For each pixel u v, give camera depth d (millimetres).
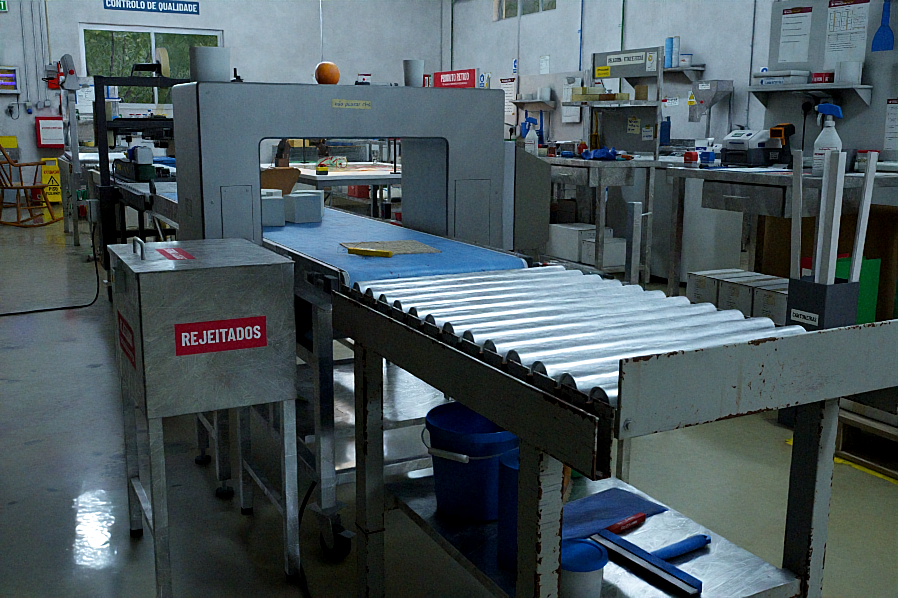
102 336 4584
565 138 6817
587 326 1640
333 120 2589
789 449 3059
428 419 1908
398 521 2487
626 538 1774
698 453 3016
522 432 1331
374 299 1875
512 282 2014
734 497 2663
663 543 1754
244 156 2487
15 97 11500
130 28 12068
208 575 2184
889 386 1418
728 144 4145
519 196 2932
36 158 11735
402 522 2481
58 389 3679
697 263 6054
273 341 2021
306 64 13187
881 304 3890
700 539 1725
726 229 6124
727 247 6157
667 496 2666
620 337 1506
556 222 6723
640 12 9899
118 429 3209
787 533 1663
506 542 1642
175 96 2653
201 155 2433
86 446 3039
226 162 2467
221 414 2597
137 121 5254
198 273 1917
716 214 6058
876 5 3719
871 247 3921
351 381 3039
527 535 1346
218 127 2441
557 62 11381
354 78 13567
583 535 1779
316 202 3144
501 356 1422
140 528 2384
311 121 2559
